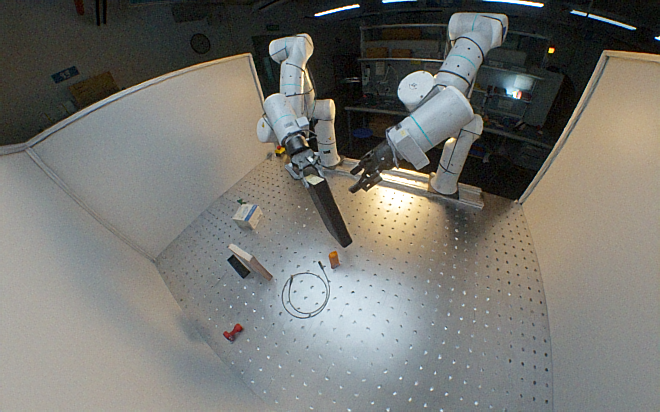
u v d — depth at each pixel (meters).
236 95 1.026
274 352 0.473
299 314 0.569
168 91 0.659
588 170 0.347
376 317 0.534
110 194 0.538
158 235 0.792
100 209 0.505
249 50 2.416
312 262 0.723
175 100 0.708
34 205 0.183
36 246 0.143
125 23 0.934
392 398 0.345
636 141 0.173
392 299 0.572
